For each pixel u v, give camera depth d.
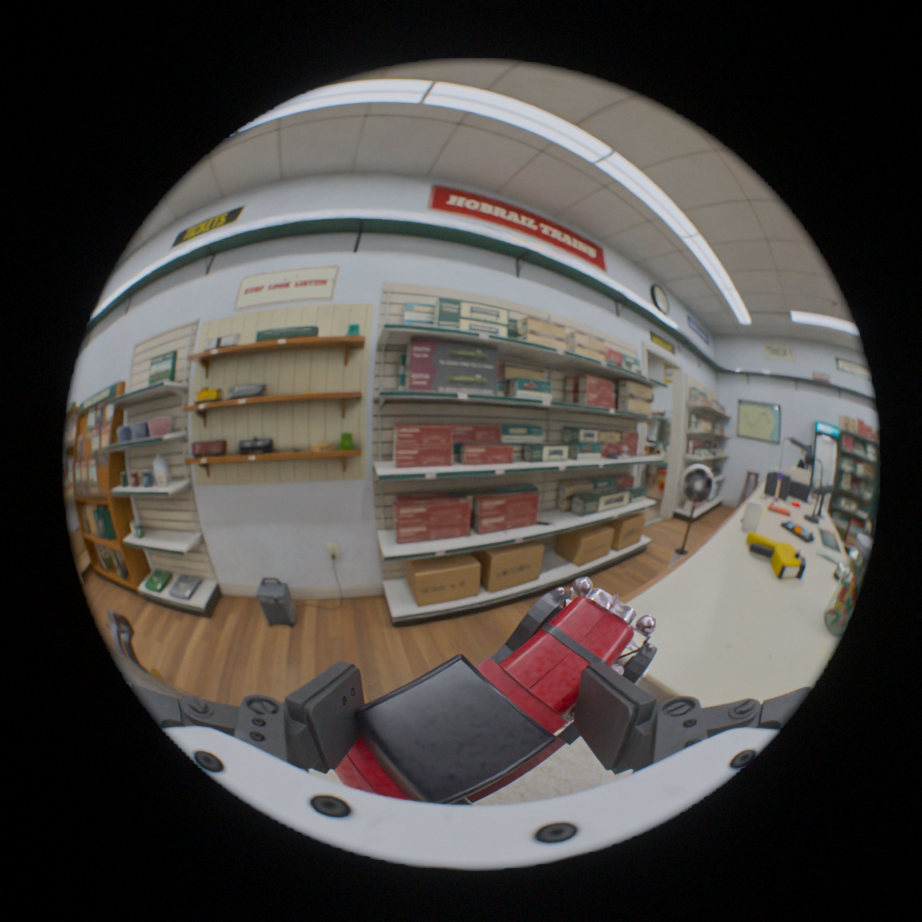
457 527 1.584
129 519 0.683
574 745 0.121
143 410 0.755
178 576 0.992
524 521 1.765
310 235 1.083
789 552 0.280
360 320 1.371
